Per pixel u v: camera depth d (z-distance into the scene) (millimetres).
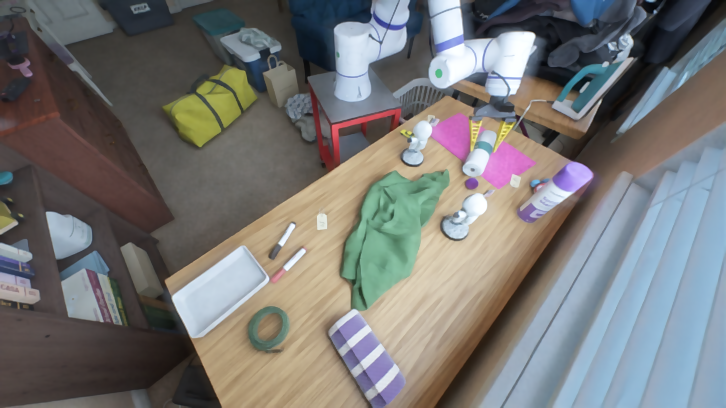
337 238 778
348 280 701
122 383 988
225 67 2178
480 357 633
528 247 764
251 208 1732
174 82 2633
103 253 1089
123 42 3153
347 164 958
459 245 767
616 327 373
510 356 449
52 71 1341
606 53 1251
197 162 1977
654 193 569
